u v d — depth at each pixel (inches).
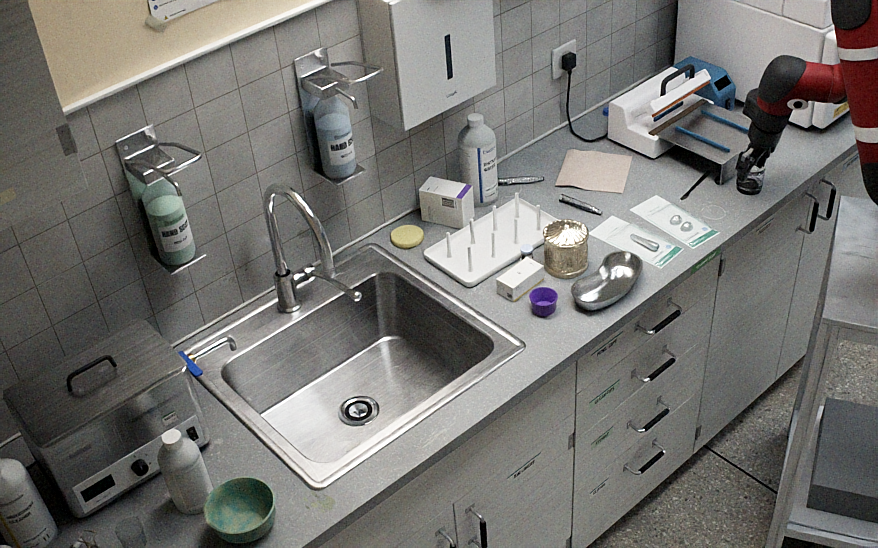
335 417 85.90
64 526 69.76
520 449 83.69
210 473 72.81
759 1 97.95
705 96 103.40
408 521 77.10
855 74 70.62
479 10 83.81
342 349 90.27
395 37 79.01
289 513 69.54
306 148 83.91
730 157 94.37
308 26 78.25
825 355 84.58
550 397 83.06
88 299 75.91
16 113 52.64
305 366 88.04
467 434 74.74
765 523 107.29
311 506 69.90
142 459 70.48
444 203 92.17
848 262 87.36
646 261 87.76
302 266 89.87
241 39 74.64
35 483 73.02
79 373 68.09
